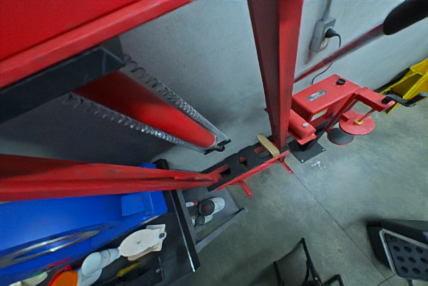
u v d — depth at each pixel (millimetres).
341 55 198
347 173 1282
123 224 484
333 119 687
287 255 1090
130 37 273
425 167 1185
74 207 337
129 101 170
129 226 477
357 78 1005
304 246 1010
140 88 178
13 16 81
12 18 81
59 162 255
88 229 355
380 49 793
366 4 473
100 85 143
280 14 155
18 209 285
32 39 90
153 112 201
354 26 537
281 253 1103
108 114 190
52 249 350
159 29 282
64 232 302
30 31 87
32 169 220
